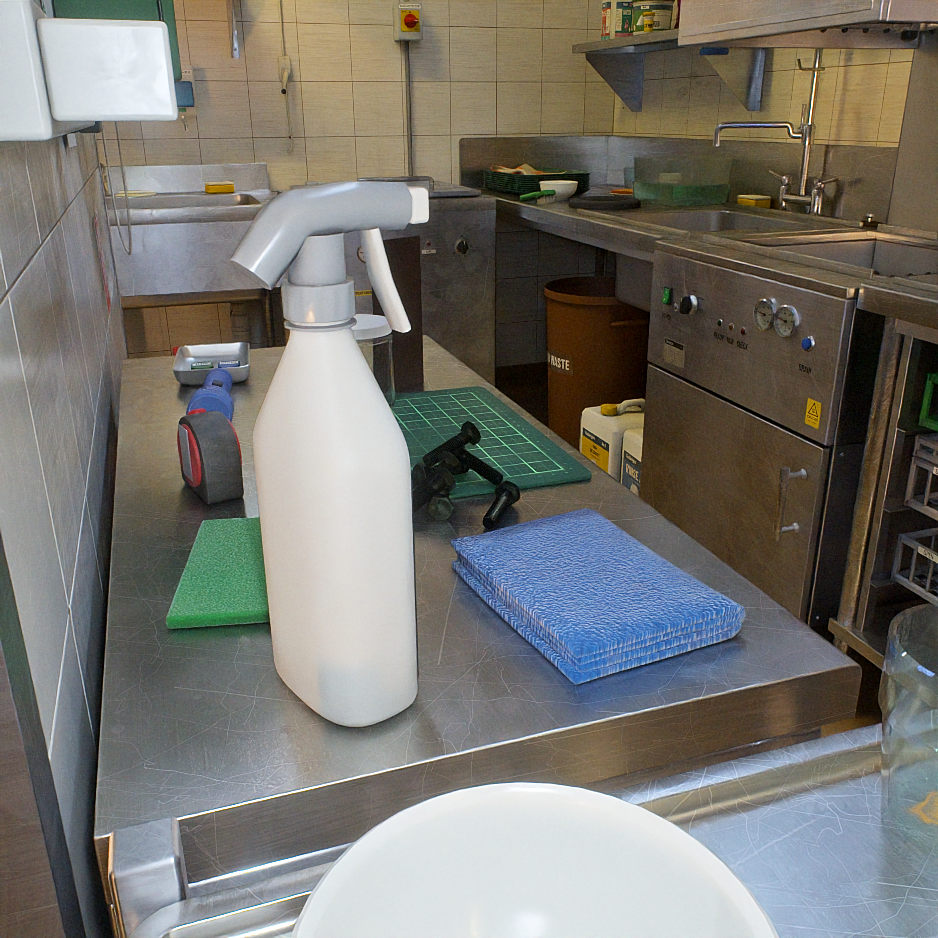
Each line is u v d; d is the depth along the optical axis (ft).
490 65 12.172
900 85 8.071
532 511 2.418
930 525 6.355
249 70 11.263
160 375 3.701
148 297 9.863
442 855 1.030
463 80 12.125
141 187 11.202
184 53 10.976
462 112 12.264
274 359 3.930
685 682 1.692
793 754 1.344
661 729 1.640
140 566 2.142
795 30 5.636
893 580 5.898
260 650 1.803
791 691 1.716
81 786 1.750
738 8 6.128
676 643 1.767
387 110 11.946
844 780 1.349
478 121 12.373
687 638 1.775
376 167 12.148
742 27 6.102
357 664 1.510
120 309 5.948
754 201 9.570
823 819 1.276
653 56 11.792
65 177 3.170
